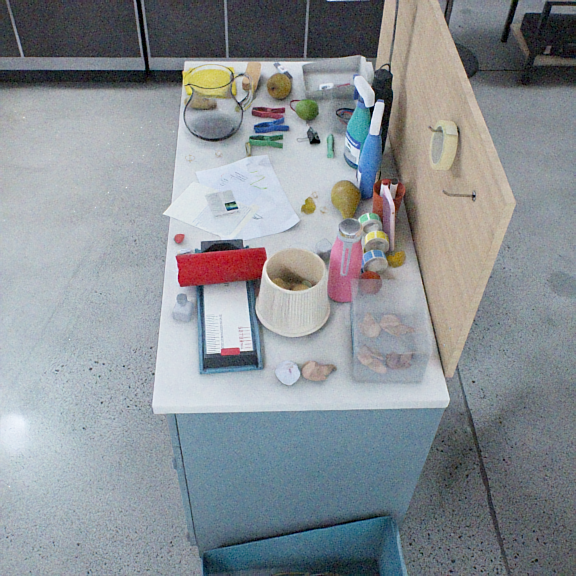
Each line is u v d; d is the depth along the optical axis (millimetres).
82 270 2862
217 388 1492
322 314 1576
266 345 1571
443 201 1528
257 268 1629
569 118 3663
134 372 2540
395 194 1776
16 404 2439
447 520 2204
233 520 1911
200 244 1775
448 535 2173
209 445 1598
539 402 2503
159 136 3466
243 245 1711
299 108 2101
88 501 2213
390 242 1745
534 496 2266
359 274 1614
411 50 1806
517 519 2213
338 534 1954
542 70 3807
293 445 1614
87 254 2922
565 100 3773
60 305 2737
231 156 2013
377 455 1667
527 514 2225
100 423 2398
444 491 2268
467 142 1356
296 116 2150
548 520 2213
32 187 3190
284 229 1814
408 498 1852
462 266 1398
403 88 1904
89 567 2079
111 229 3024
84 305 2741
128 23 3485
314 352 1562
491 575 2095
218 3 3428
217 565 2037
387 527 1944
